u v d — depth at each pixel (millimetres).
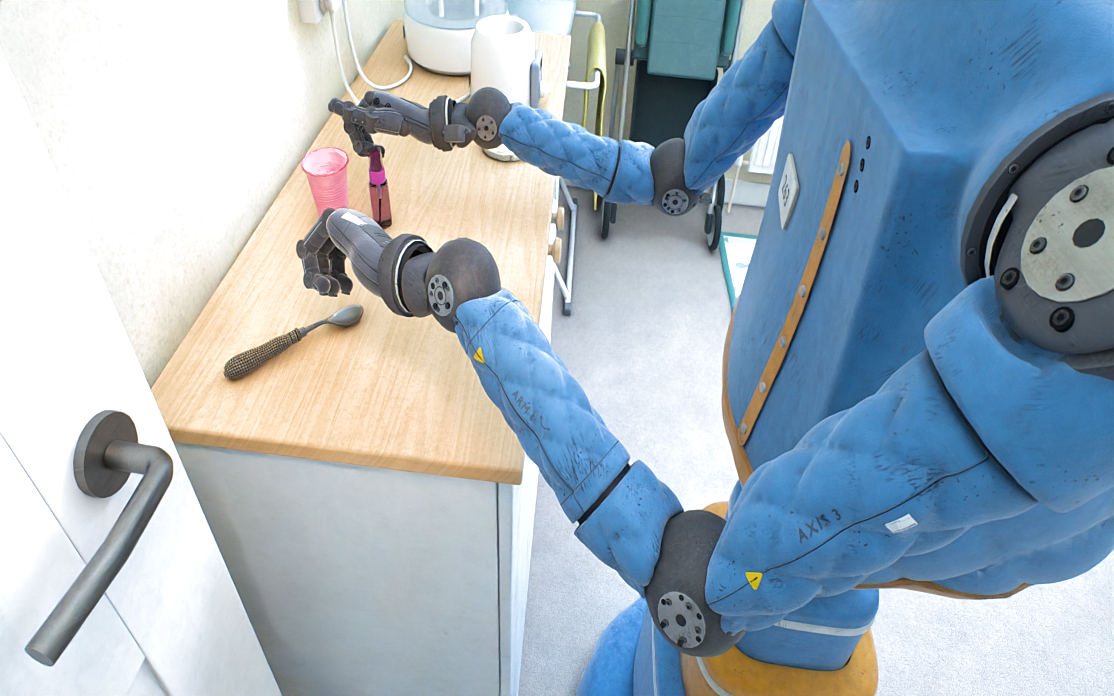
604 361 2065
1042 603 1571
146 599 513
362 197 996
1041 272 308
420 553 785
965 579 538
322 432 684
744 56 799
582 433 513
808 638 794
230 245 901
